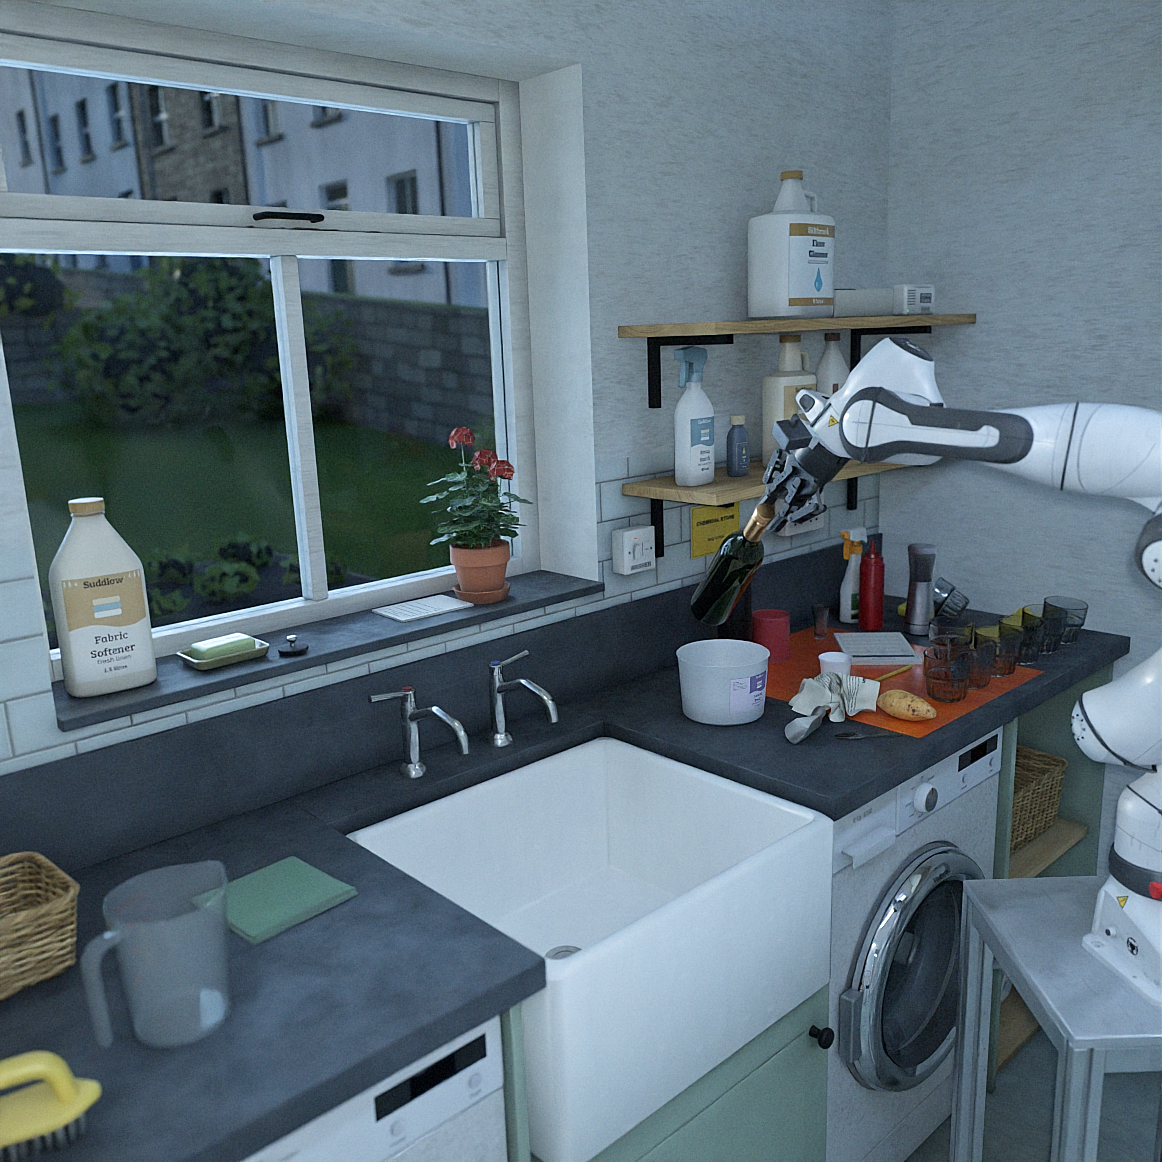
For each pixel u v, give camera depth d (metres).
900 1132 2.005
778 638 2.204
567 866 1.877
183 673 1.576
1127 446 1.212
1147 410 1.231
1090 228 2.224
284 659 1.627
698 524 2.237
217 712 1.563
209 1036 1.088
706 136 2.091
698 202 2.103
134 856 1.480
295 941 1.255
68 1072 0.951
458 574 1.928
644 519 2.127
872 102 2.448
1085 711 1.405
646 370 2.071
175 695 1.495
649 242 2.027
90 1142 0.949
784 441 1.517
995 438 1.291
